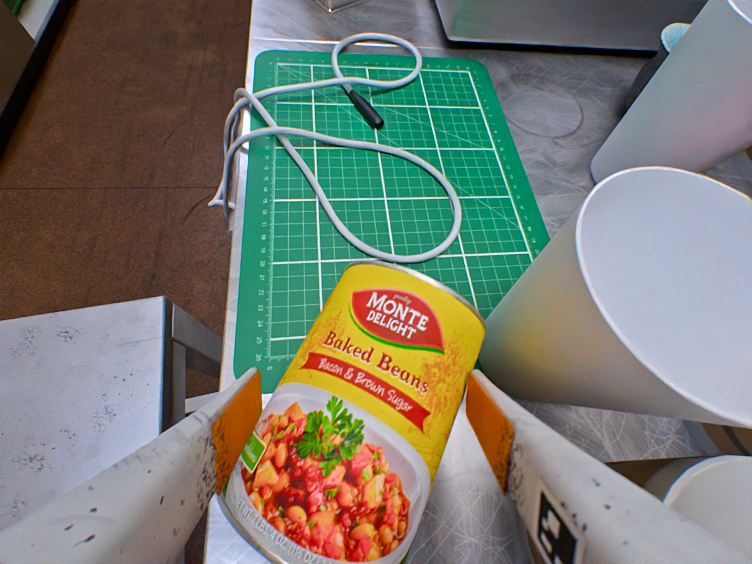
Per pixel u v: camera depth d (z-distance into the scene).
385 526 0.100
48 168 1.251
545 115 0.301
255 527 0.095
